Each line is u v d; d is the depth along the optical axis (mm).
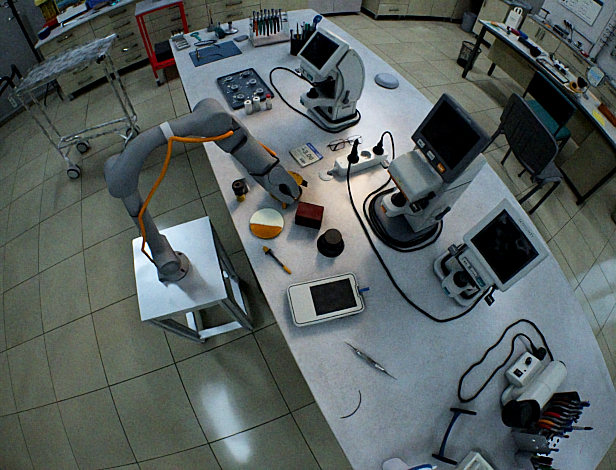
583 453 502
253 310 1503
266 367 1372
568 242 1764
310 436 1217
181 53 1351
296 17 1584
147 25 2185
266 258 823
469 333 734
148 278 882
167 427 1188
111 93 2383
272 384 1334
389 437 609
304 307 737
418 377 681
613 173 1470
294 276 802
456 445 587
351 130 1066
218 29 1400
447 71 2705
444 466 560
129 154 471
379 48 2812
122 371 1297
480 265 557
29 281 1471
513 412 526
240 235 852
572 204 1952
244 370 1359
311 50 821
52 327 1354
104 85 2469
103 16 1836
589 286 1589
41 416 1080
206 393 1292
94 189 1827
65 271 1530
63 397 1170
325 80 856
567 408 496
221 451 1157
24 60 1934
